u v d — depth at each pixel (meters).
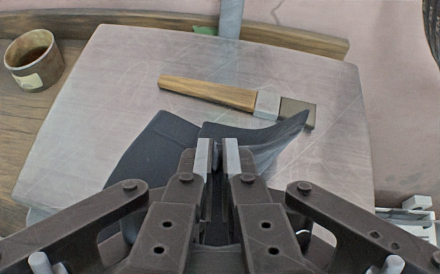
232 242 0.095
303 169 0.240
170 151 0.236
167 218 0.069
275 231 0.064
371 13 0.355
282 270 0.053
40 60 0.354
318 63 0.305
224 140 0.132
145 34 0.313
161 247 0.060
